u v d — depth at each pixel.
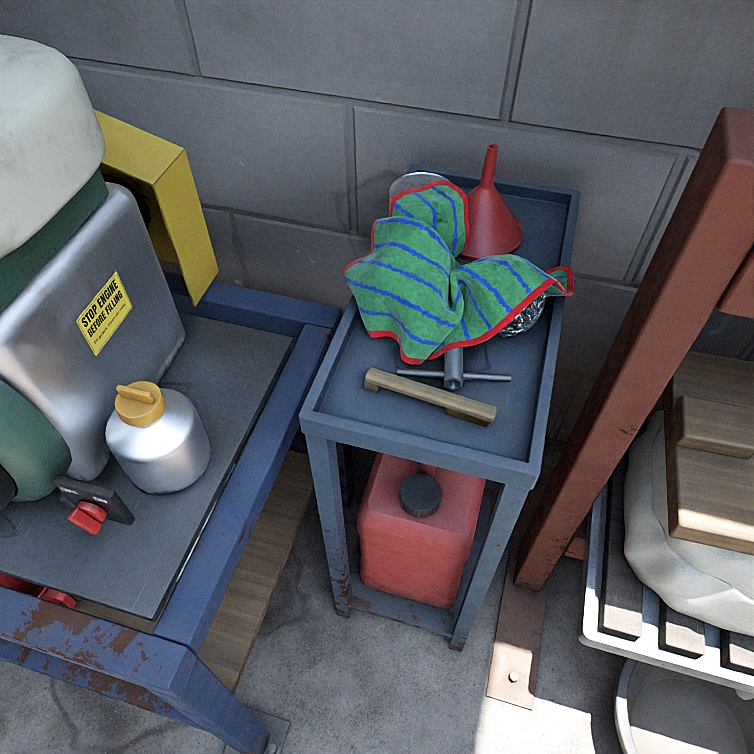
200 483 0.658
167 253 0.844
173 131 0.994
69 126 0.463
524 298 0.625
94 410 0.612
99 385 0.611
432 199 0.678
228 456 0.678
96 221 0.563
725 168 0.444
